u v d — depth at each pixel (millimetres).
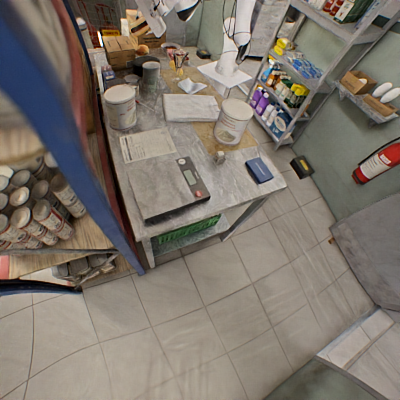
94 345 1082
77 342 1070
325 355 1265
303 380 1098
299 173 1972
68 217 735
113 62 970
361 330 1389
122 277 1334
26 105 144
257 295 1422
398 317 1432
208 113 927
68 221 736
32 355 1011
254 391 1103
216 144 853
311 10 1198
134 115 798
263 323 1328
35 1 244
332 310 1430
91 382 997
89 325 1134
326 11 1158
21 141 231
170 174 700
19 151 224
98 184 351
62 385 978
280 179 830
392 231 1213
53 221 561
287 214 1776
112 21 2322
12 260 622
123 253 704
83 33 1784
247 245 1588
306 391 1029
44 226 592
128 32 1409
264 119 2108
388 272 1325
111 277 1318
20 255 632
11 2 128
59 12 410
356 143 1408
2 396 953
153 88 980
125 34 1503
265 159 865
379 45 1147
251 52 2950
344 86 1218
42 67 128
